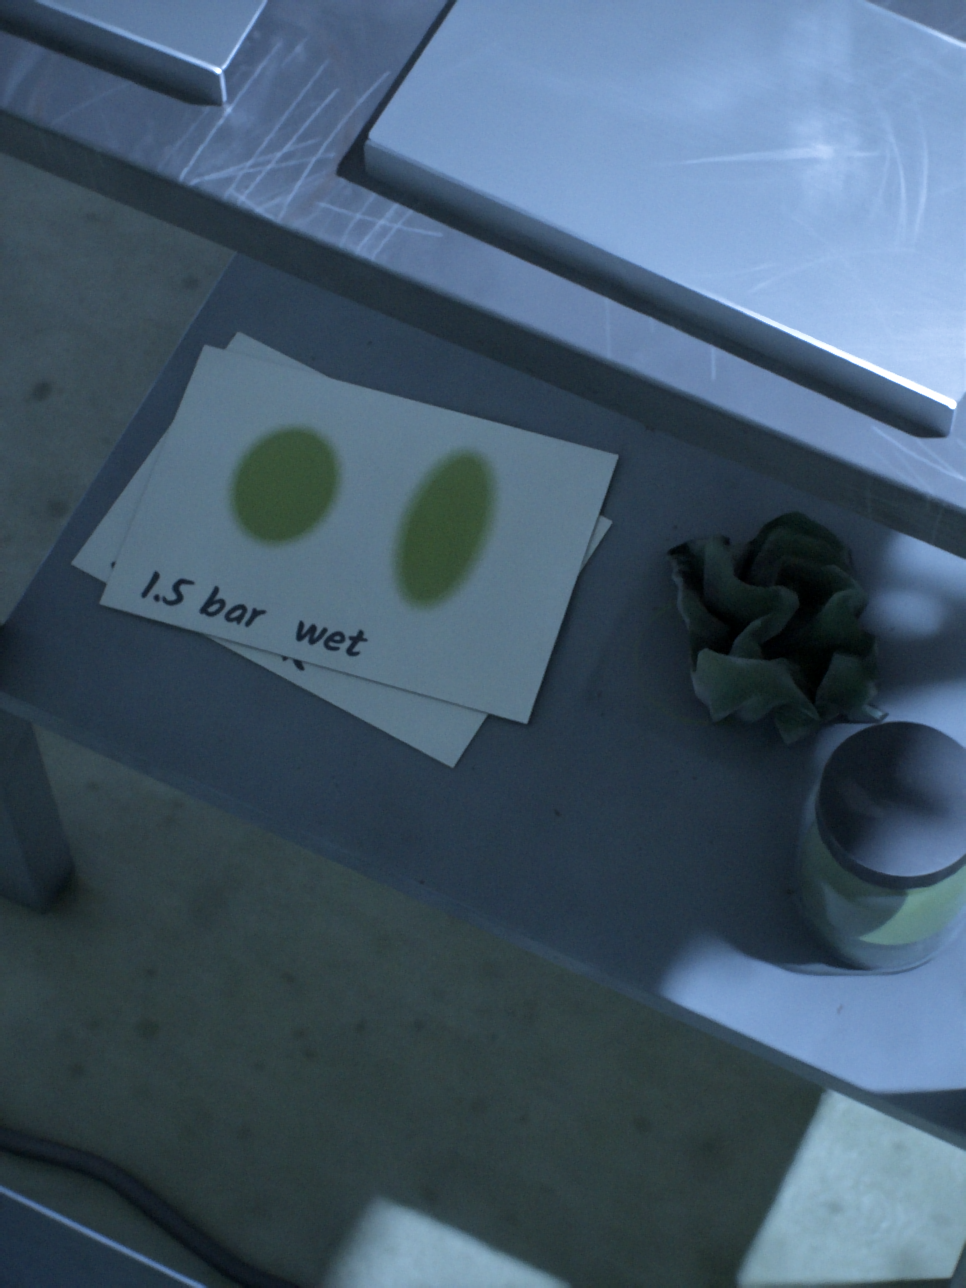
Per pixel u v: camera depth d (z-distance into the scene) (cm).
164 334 208.6
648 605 166.7
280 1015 189.7
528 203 108.0
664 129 109.1
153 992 190.4
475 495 169.1
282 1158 186.2
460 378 172.2
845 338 105.8
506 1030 189.2
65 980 190.8
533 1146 186.3
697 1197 184.9
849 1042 157.0
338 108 111.8
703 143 108.9
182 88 112.1
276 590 167.0
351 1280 183.2
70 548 168.4
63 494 203.9
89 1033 189.4
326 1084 188.0
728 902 160.0
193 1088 188.0
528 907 160.0
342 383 171.9
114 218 212.2
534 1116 187.0
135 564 167.7
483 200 108.4
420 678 164.9
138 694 165.0
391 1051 188.7
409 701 164.5
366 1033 189.2
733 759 163.1
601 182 108.3
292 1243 184.1
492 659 165.3
